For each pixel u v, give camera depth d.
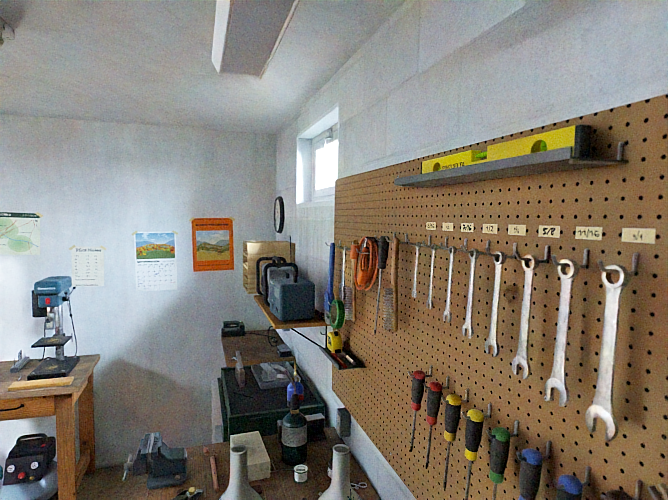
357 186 1.572
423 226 1.115
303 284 1.938
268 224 3.318
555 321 0.705
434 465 1.072
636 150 0.573
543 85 0.753
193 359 3.223
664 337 0.541
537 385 0.744
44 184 2.845
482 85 0.913
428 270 1.093
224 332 3.095
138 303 3.076
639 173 0.569
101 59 1.750
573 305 0.671
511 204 0.802
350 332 1.657
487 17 0.895
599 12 0.647
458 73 0.998
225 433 1.875
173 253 3.122
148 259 3.074
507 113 0.841
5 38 1.462
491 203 0.857
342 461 1.192
